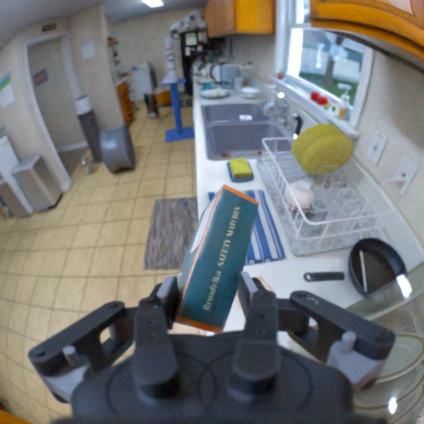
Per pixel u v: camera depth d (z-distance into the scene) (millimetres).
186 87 4400
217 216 152
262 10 954
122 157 2147
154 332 64
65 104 2482
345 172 699
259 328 64
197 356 59
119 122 2934
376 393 175
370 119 570
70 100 2459
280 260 536
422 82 266
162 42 4041
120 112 2843
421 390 98
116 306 91
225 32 1473
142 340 59
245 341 55
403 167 462
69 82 2182
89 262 1577
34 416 479
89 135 2361
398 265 462
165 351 51
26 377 792
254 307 79
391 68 373
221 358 57
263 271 517
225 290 133
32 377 820
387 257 497
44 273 1481
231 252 145
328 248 548
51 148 1907
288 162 843
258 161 840
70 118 2685
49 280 1438
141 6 2448
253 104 1410
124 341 89
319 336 74
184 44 3588
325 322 72
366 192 650
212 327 121
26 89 1249
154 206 1989
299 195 600
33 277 1443
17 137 1550
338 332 65
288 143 985
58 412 678
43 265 1537
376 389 187
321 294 463
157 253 1630
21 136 1563
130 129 3396
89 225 1861
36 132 1602
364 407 150
